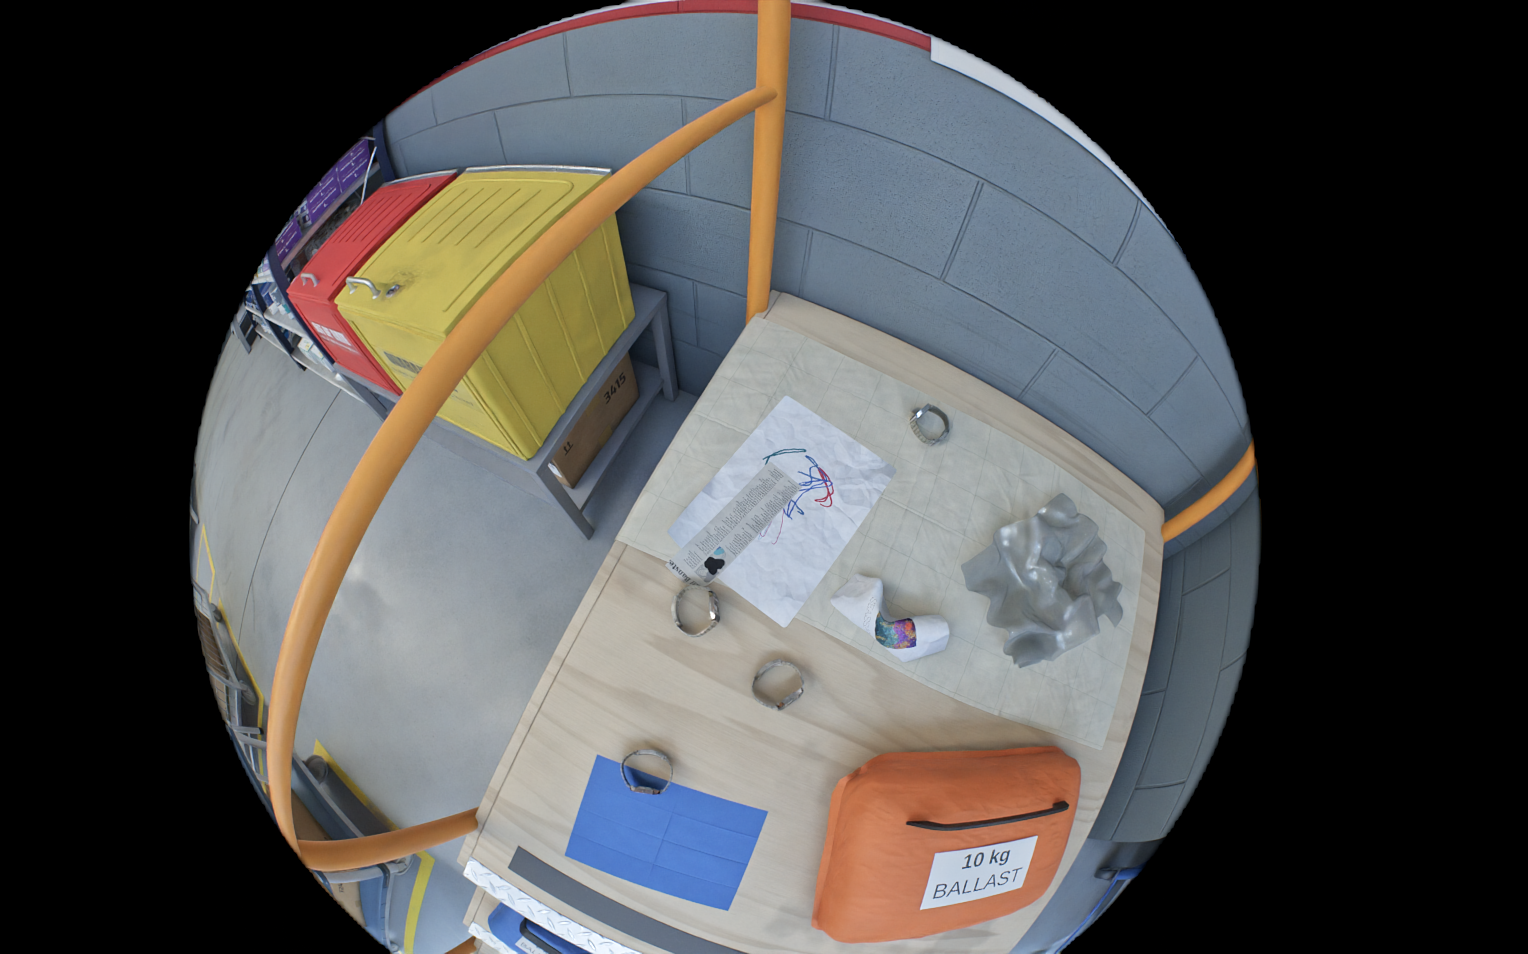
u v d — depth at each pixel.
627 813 0.587
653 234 0.864
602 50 0.426
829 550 0.704
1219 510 0.579
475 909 0.646
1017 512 0.724
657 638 0.666
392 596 1.191
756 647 0.662
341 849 0.255
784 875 0.558
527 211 0.599
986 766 0.522
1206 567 0.637
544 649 1.156
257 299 0.890
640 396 1.264
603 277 0.794
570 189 0.611
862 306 0.813
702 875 0.558
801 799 0.595
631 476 1.301
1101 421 0.702
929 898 0.431
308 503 1.287
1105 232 0.386
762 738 0.623
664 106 0.552
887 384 0.796
